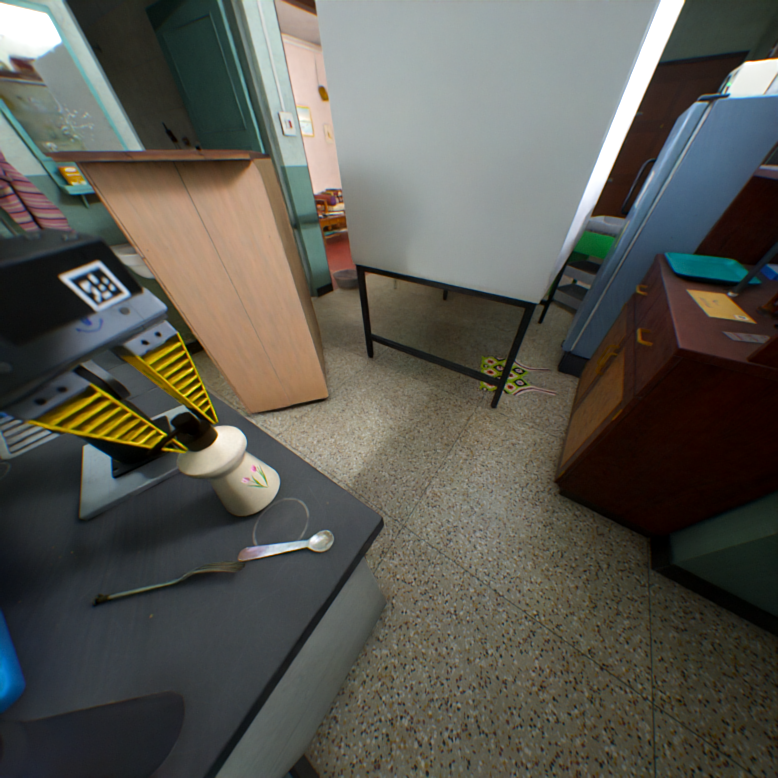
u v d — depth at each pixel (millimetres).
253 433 447
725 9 2867
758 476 699
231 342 1221
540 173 847
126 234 866
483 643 841
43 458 413
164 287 998
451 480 1265
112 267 142
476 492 1219
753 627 863
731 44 2961
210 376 1890
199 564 303
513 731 712
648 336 866
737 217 1017
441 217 1100
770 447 647
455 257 1169
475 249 1101
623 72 651
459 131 898
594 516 1132
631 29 611
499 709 741
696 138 994
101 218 1456
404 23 815
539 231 941
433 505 1175
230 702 226
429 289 3085
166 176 803
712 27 2963
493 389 1738
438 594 936
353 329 2385
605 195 4220
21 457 415
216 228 923
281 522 337
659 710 736
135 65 2439
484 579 968
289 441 1449
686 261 1107
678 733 707
